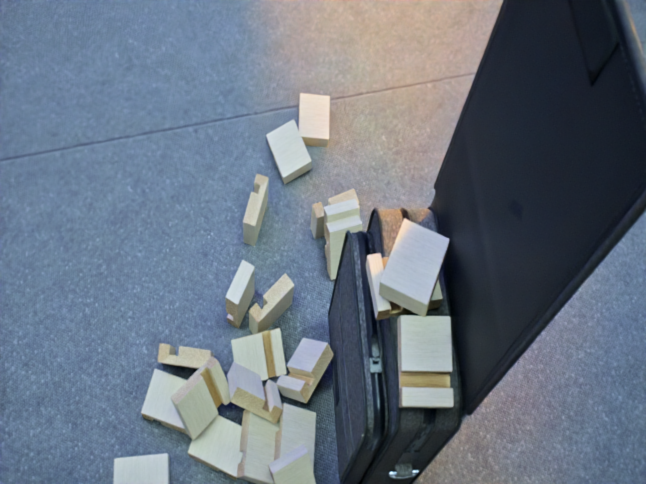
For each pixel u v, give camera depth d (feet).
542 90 1.363
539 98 1.377
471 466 2.662
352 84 3.368
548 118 1.338
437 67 3.458
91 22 3.382
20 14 3.364
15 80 3.204
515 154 1.503
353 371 2.204
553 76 1.314
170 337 2.767
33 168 3.024
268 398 2.606
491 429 2.729
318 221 2.893
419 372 1.924
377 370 2.064
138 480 2.477
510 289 1.545
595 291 3.020
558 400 2.802
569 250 1.262
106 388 2.661
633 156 1.051
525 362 2.857
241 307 2.710
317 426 2.673
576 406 2.798
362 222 3.059
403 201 3.122
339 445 2.537
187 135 3.164
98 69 3.271
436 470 2.645
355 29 3.513
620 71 1.083
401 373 1.921
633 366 2.892
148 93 3.240
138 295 2.827
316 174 3.140
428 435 2.036
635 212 1.052
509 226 1.545
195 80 3.295
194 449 2.539
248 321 2.823
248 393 2.494
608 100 1.118
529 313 1.447
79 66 3.269
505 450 2.699
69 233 2.913
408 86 3.393
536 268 1.406
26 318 2.747
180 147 3.135
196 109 3.227
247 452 2.483
